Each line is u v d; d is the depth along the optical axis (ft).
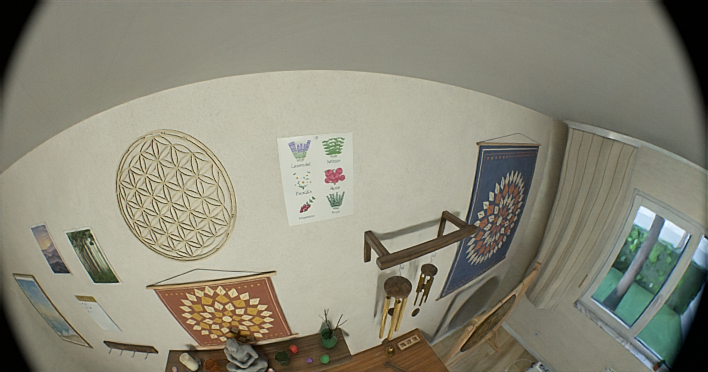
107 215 1.306
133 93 0.963
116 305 1.579
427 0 0.481
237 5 0.449
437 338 5.961
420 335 4.392
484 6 0.426
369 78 1.943
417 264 3.381
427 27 0.714
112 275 1.464
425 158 2.577
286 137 1.876
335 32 0.837
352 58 1.363
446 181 2.883
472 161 2.965
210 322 2.265
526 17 0.388
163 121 1.357
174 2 0.298
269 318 2.628
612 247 2.472
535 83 1.207
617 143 1.943
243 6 0.466
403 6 0.550
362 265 2.879
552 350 3.605
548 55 0.602
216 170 1.716
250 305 2.409
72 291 1.090
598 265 2.761
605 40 0.222
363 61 1.457
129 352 1.858
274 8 0.530
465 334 3.291
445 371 3.313
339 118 2.002
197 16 0.429
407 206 2.763
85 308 1.251
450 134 2.593
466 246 3.775
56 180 0.789
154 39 0.441
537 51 0.616
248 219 2.036
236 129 1.681
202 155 1.614
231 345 2.091
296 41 0.922
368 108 2.066
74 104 0.482
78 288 1.165
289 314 2.774
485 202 3.493
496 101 2.731
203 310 2.156
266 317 2.599
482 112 2.687
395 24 0.724
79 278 1.170
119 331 1.662
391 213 2.702
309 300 2.792
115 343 1.631
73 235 1.053
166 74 0.895
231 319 2.395
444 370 3.343
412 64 1.471
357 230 2.601
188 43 0.609
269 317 2.620
